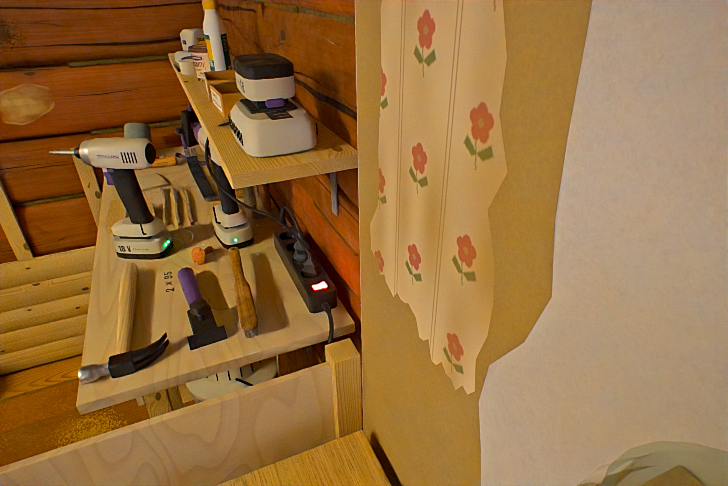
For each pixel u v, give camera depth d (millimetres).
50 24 1439
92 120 1603
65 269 1763
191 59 1217
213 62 1027
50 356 1901
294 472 689
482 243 360
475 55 319
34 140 1591
